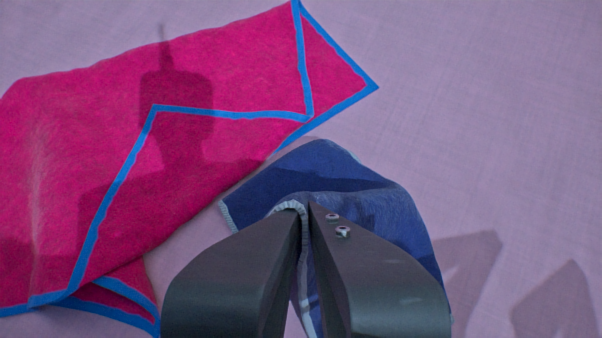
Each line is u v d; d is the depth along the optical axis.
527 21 0.274
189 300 0.070
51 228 0.204
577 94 0.246
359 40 0.279
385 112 0.252
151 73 0.273
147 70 0.273
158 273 0.219
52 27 0.309
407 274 0.076
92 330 0.209
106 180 0.234
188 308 0.069
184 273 0.076
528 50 0.263
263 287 0.072
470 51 0.267
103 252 0.199
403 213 0.194
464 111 0.248
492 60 0.262
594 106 0.242
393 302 0.069
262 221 0.114
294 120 0.236
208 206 0.234
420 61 0.267
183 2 0.309
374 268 0.080
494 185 0.225
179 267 0.220
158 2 0.311
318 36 0.281
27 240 0.229
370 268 0.080
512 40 0.268
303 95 0.257
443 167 0.233
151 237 0.216
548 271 0.203
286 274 0.118
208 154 0.242
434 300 0.069
